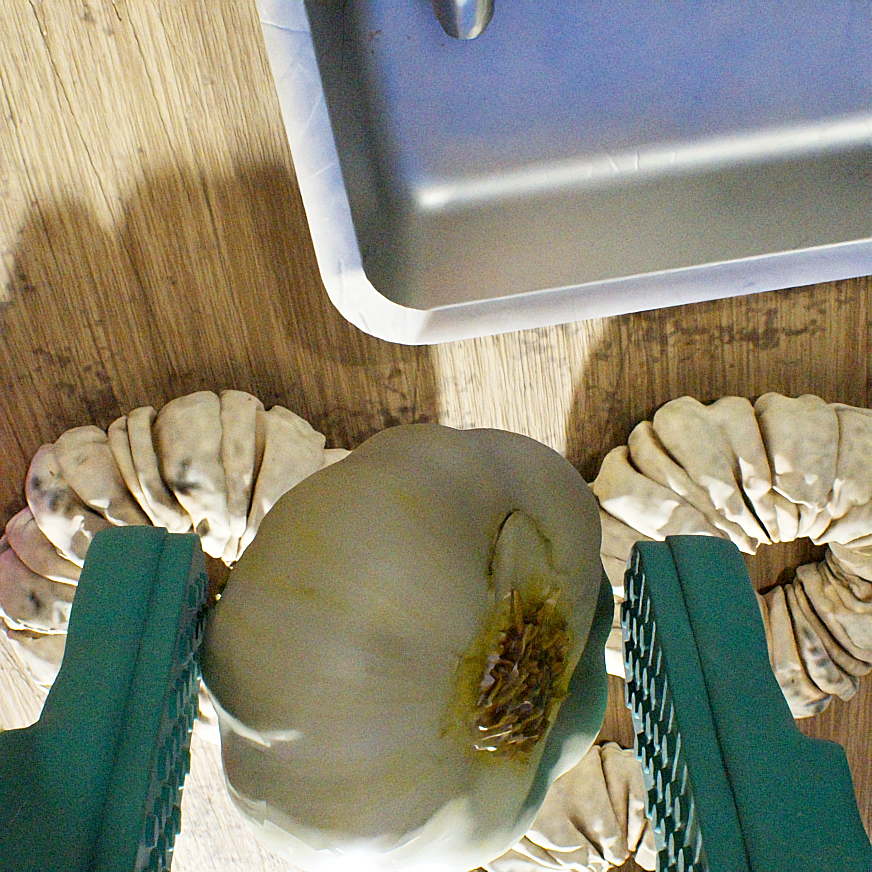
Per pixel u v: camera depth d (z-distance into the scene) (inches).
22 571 15.50
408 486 5.99
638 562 6.62
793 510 15.33
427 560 5.88
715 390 15.58
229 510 14.89
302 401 15.39
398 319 13.22
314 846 6.11
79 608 6.14
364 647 5.81
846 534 15.60
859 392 15.70
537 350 15.18
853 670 17.05
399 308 13.15
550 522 6.40
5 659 17.28
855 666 17.03
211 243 14.27
